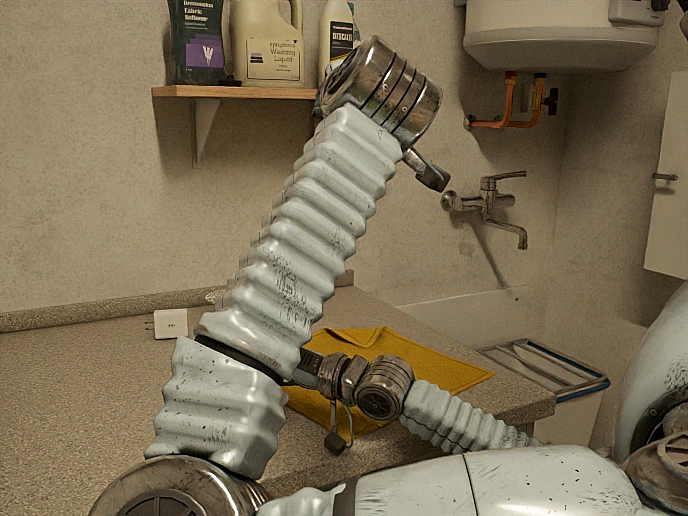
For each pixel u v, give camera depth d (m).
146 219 1.299
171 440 0.334
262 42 1.194
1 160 1.145
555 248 1.910
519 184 1.789
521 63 1.324
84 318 1.266
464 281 1.771
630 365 0.427
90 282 1.273
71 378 1.011
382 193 0.411
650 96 1.573
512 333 1.899
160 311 1.179
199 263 1.377
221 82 1.138
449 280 1.743
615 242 1.713
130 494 0.309
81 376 1.019
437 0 1.518
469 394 0.983
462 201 1.601
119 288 1.304
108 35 1.184
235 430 0.328
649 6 1.227
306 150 0.434
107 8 1.173
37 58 1.136
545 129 1.790
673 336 0.395
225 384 0.341
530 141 1.772
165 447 0.330
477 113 1.657
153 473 0.312
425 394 0.793
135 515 0.303
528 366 1.903
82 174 1.218
